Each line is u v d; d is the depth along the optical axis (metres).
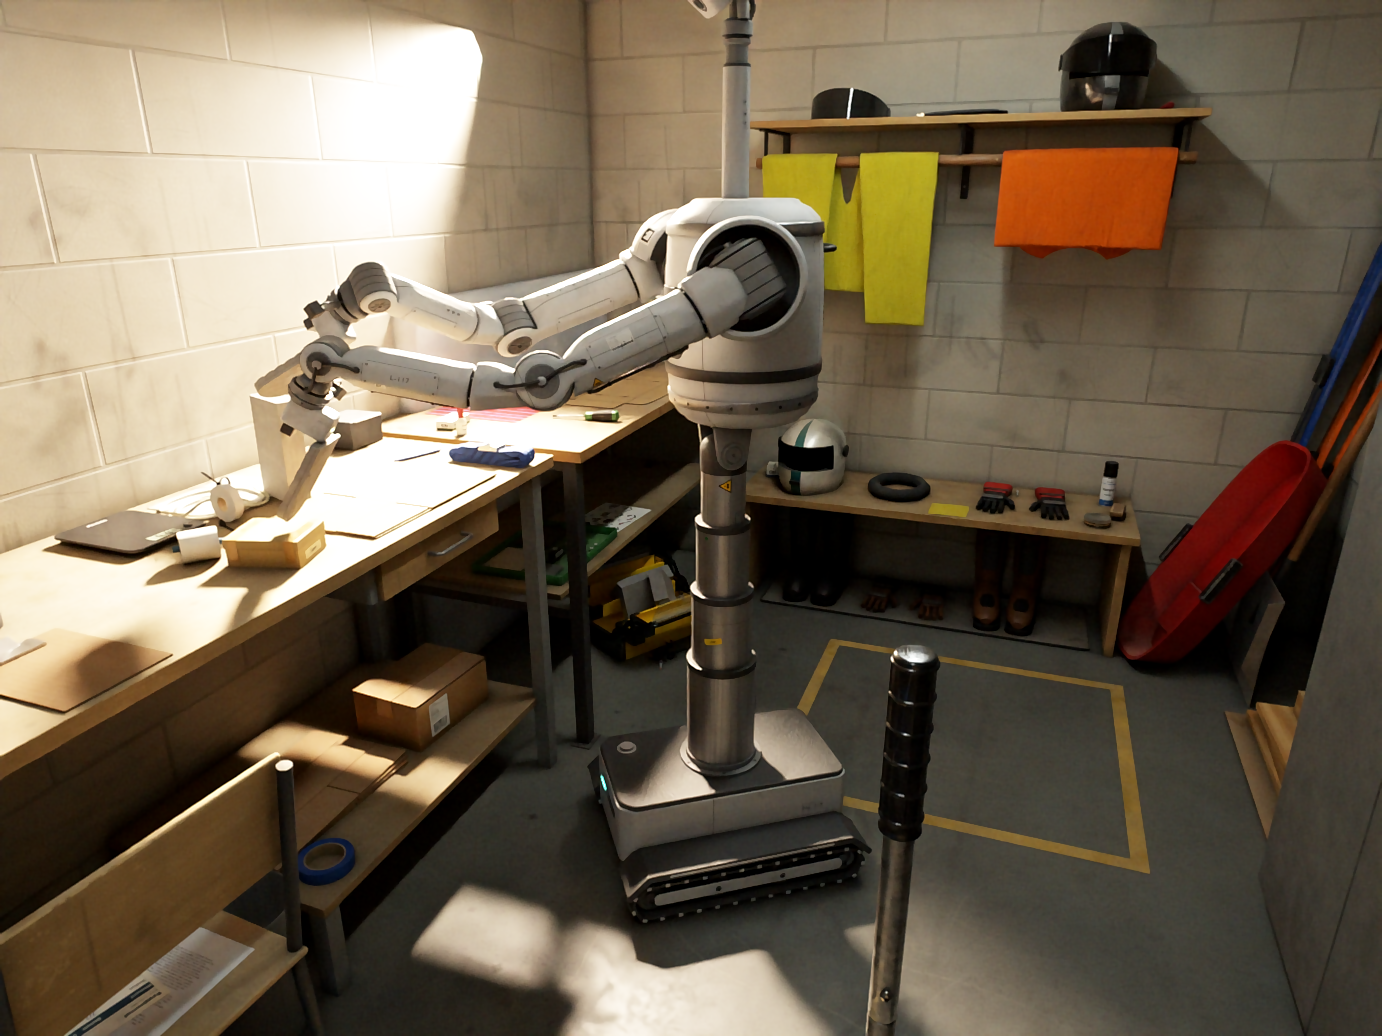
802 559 3.660
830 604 3.526
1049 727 2.740
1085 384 3.284
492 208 3.059
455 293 2.907
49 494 1.763
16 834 1.779
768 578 3.792
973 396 3.436
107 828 1.965
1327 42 2.744
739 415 1.787
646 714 2.818
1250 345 3.064
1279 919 1.881
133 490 1.931
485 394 1.535
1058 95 3.032
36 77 1.653
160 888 1.125
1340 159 2.822
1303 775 1.845
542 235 3.385
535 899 2.088
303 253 2.299
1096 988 1.849
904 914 0.961
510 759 2.600
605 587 3.331
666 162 3.566
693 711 2.121
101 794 1.943
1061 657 3.145
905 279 3.096
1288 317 3.001
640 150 3.587
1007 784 2.480
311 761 2.184
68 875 1.893
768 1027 1.767
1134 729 2.727
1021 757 2.597
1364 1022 1.441
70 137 1.722
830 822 2.132
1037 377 3.334
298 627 2.434
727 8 3.309
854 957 1.926
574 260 3.640
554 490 3.468
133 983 1.317
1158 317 3.135
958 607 3.513
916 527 3.676
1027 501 3.320
